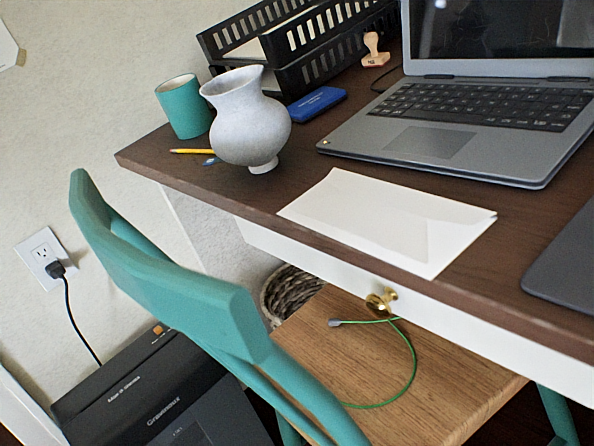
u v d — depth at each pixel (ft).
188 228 3.794
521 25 2.272
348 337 2.804
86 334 3.719
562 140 1.874
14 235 3.256
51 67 3.148
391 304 2.024
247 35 3.749
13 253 3.278
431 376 2.446
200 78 3.773
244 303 1.230
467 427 2.208
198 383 3.428
